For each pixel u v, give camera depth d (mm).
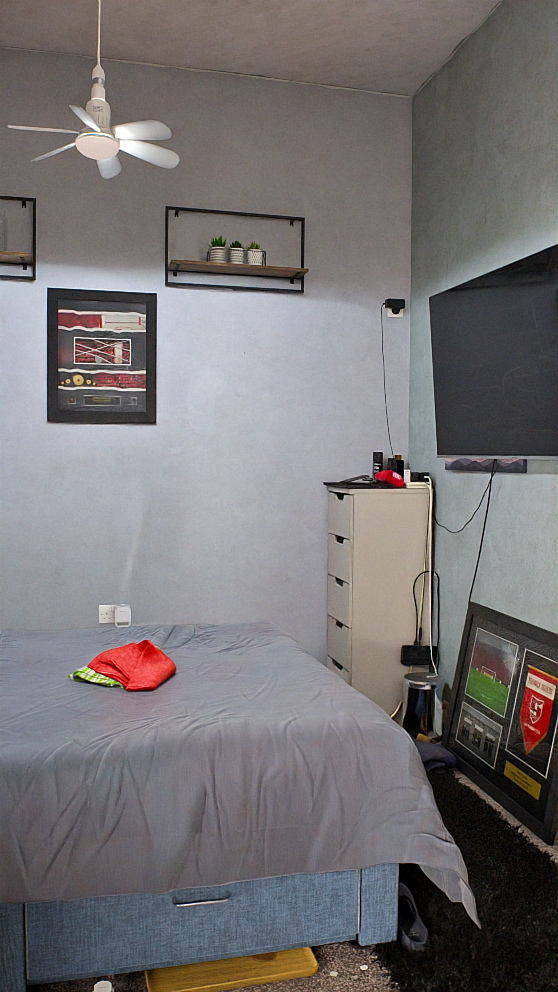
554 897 2185
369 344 3972
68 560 3658
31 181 3542
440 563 3685
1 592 3591
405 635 3708
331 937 1931
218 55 3572
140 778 1753
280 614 3922
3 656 2584
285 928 1899
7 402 3561
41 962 1758
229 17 3252
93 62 3583
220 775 1784
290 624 3937
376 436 4004
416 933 2027
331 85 3861
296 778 1828
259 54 3561
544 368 2652
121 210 3645
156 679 2311
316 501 3941
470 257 3383
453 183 3533
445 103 3603
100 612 3697
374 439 4002
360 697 2169
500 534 3148
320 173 3870
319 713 2046
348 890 1935
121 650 2452
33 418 3592
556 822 2560
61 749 1803
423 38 3403
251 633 3029
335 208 3897
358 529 3626
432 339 3412
